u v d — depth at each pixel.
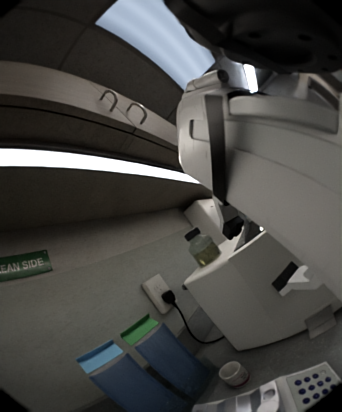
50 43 0.258
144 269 0.441
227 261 0.217
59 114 0.149
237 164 0.070
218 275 0.225
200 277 0.247
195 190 0.825
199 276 0.249
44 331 0.136
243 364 0.139
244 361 0.147
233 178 0.078
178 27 0.541
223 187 0.086
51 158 0.176
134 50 0.630
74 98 0.180
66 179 0.254
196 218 0.813
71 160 0.208
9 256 0.178
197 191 0.864
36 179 0.198
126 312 0.299
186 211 0.849
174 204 0.803
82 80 0.408
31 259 0.223
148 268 0.453
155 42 0.627
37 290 0.191
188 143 0.112
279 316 0.149
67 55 0.411
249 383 0.078
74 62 0.488
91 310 0.249
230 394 0.071
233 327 0.201
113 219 0.505
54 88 0.160
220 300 0.221
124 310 0.300
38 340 0.110
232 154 0.071
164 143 0.359
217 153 0.074
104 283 0.324
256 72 1.304
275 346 0.132
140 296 0.360
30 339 0.098
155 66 0.834
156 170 0.397
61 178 0.243
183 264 0.570
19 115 0.099
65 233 0.342
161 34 0.573
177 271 0.522
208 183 0.105
